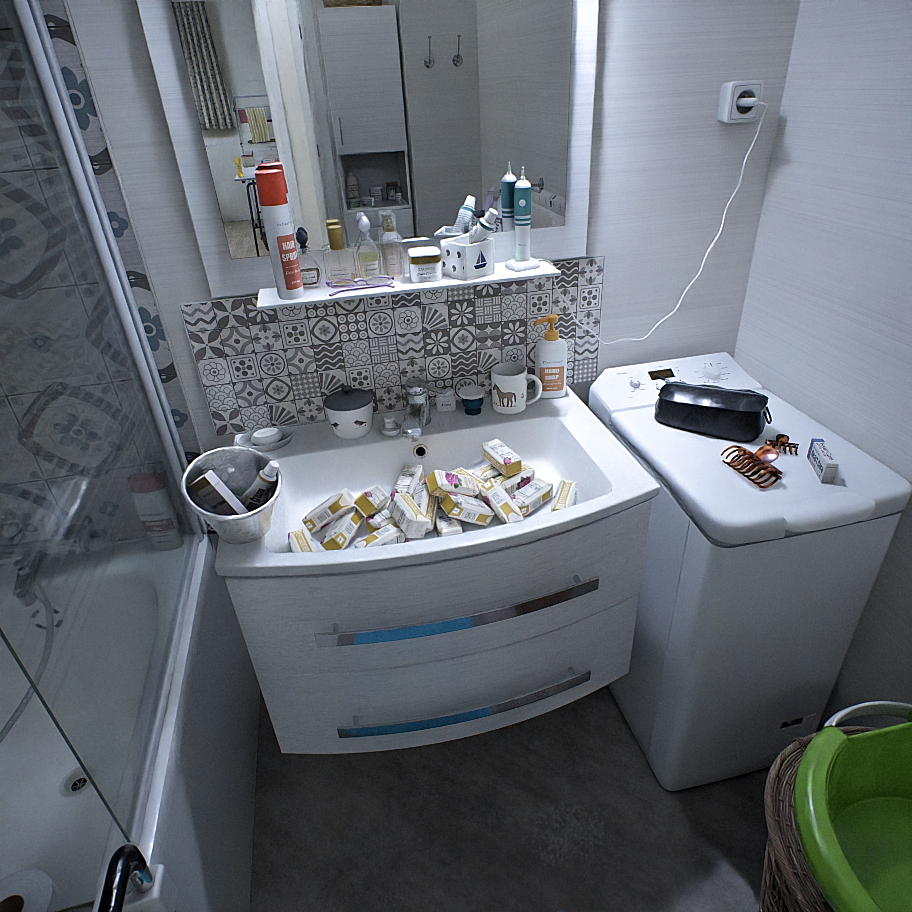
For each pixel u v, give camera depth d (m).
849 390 1.270
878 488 1.122
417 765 1.585
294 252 1.147
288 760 1.614
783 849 0.842
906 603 1.216
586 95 1.211
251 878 1.376
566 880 1.342
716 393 1.288
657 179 1.345
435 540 1.049
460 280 1.234
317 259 1.250
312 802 1.516
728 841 1.393
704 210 1.404
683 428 1.331
